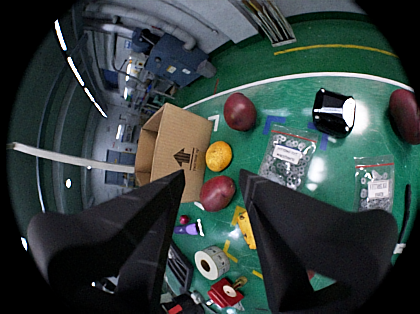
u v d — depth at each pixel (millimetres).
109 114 5434
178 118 267
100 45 1035
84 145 3336
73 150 2410
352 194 90
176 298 265
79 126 2608
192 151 303
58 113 1036
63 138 1375
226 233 249
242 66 1355
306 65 716
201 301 228
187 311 204
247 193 58
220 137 314
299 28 656
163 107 258
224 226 258
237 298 147
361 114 81
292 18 611
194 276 303
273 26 715
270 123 215
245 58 1329
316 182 140
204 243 296
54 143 1084
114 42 1112
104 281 92
